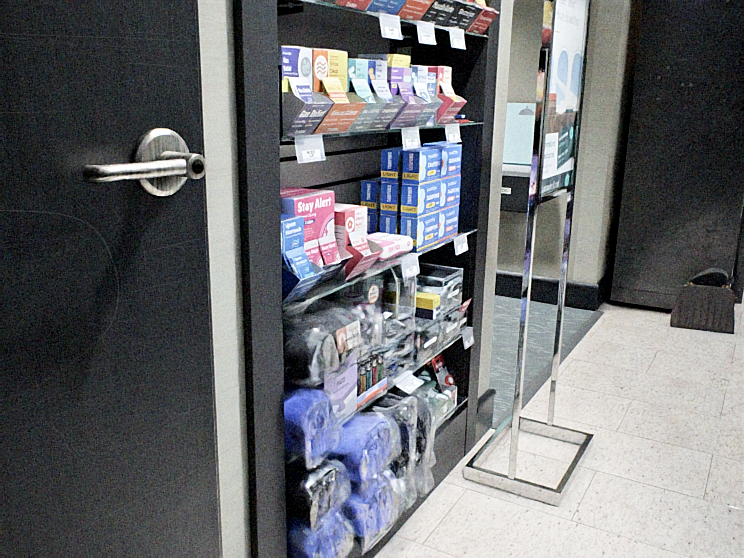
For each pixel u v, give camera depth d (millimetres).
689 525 1905
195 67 877
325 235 1412
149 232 862
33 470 788
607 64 3486
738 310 3832
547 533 1859
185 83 869
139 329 873
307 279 1262
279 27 1496
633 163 3658
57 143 748
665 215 3635
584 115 3593
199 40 986
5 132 702
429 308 1865
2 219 714
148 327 884
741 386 2826
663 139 3562
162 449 936
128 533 912
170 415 937
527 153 3722
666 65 3482
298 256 1283
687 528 1891
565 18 1845
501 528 1877
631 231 3737
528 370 2950
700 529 1888
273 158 1169
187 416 962
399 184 1740
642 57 3528
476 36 1922
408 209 1732
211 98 1048
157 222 869
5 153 705
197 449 988
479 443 2329
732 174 3441
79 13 744
